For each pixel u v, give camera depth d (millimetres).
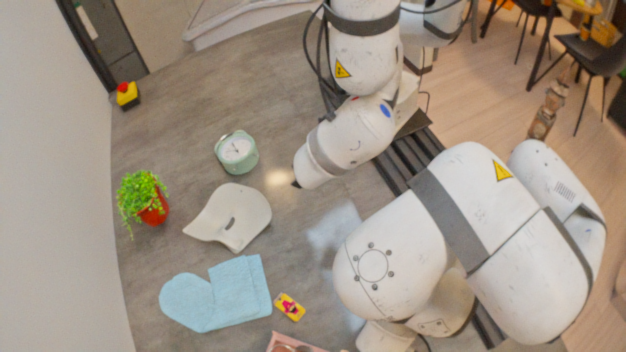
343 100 457
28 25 480
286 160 772
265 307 588
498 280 182
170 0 1673
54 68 613
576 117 1600
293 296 602
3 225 318
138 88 1030
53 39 620
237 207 705
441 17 438
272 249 658
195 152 823
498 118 1661
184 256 670
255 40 1066
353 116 395
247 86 933
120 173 825
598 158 1418
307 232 670
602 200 1278
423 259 206
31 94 486
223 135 841
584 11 1121
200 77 995
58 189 527
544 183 311
